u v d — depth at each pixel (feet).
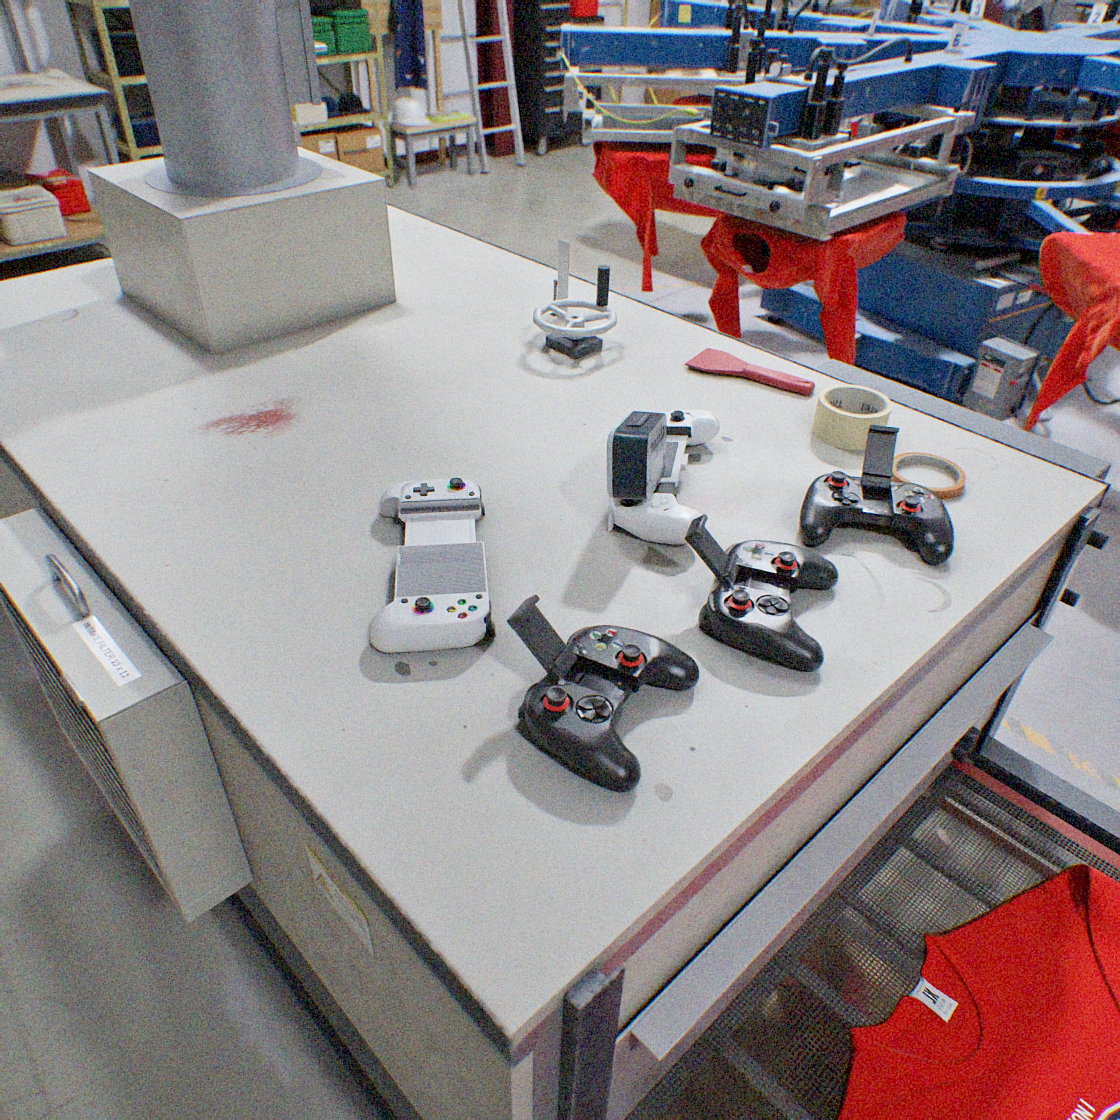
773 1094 3.080
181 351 4.452
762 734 2.512
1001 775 4.235
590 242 18.625
